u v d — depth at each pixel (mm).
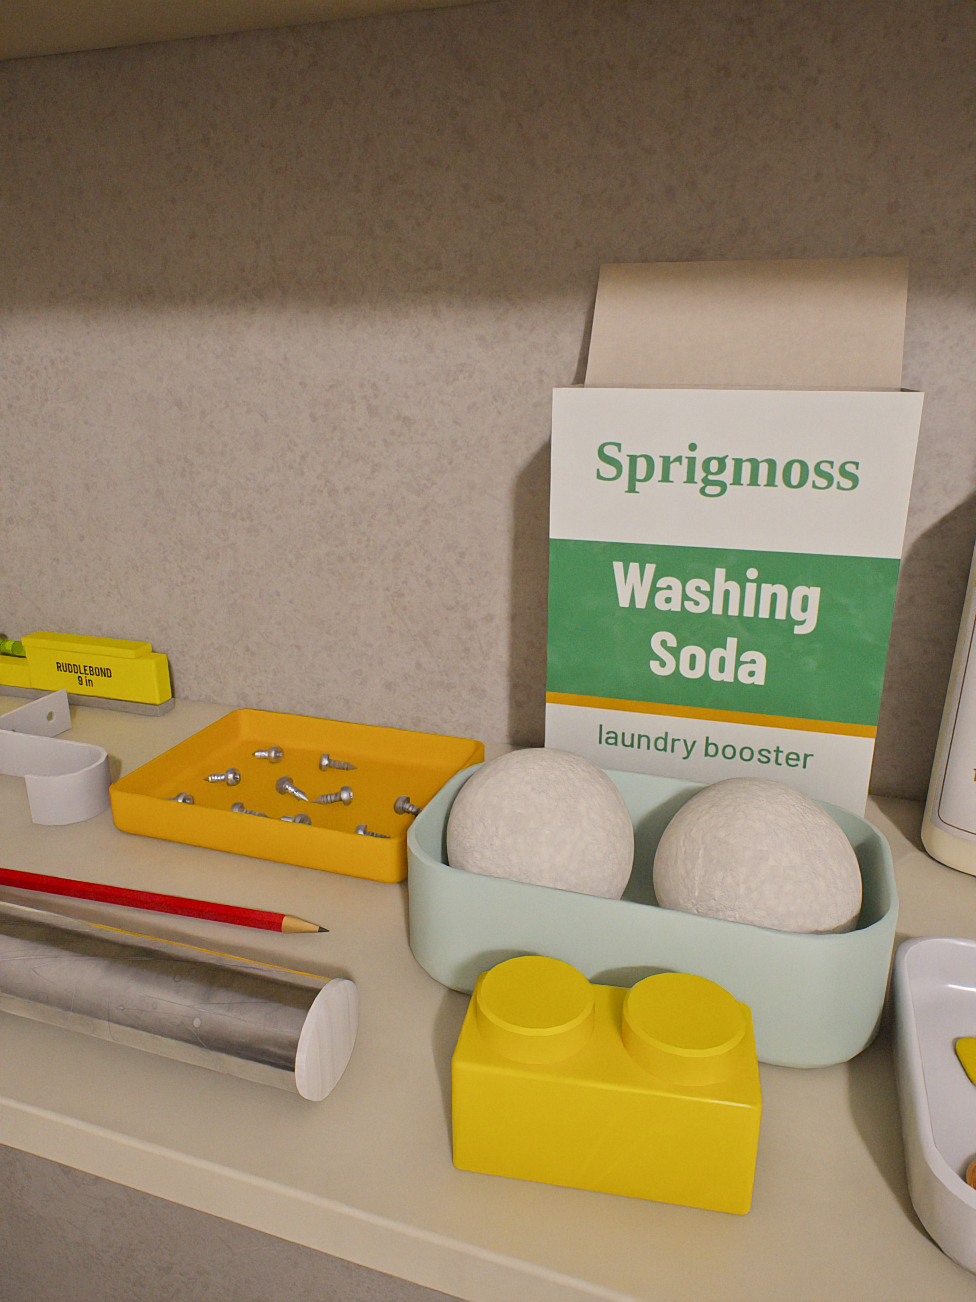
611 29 401
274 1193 241
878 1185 242
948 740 381
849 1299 213
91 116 491
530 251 439
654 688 380
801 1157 250
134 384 531
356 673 540
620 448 355
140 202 496
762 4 380
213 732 487
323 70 445
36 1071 279
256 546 537
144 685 552
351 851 377
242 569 545
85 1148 262
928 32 365
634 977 286
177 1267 770
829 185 392
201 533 546
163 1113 264
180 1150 252
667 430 348
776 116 390
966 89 367
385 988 317
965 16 360
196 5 415
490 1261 223
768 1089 274
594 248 429
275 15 427
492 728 522
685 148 405
